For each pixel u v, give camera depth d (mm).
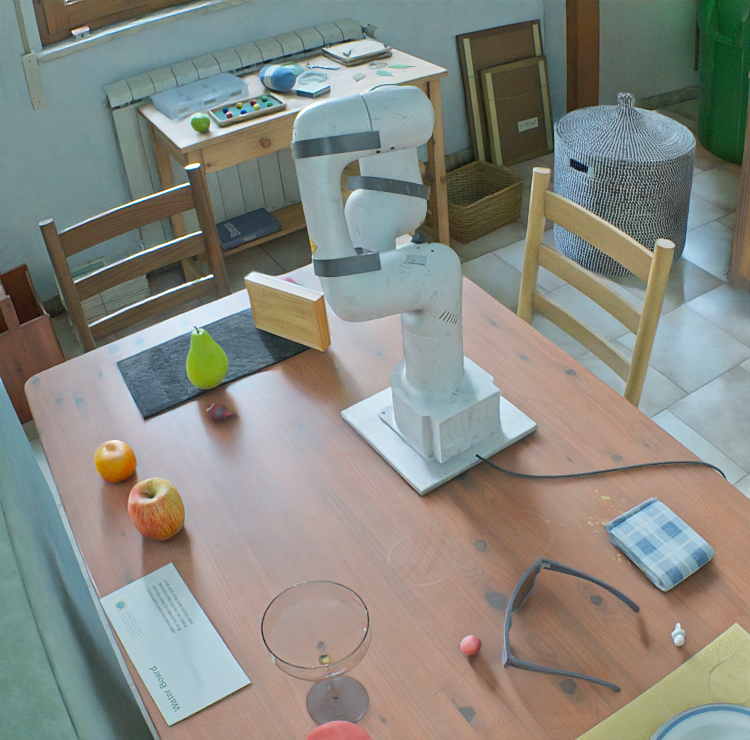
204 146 2252
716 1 3067
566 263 1564
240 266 3075
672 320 2594
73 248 1638
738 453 2104
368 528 1062
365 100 951
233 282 2990
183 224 2823
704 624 888
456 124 3458
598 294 1509
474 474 1121
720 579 936
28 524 1170
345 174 2584
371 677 885
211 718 852
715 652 852
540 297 1665
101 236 1666
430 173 2782
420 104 959
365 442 1189
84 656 1074
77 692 880
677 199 2634
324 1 2850
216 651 923
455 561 1007
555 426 1180
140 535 1078
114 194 2829
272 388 1302
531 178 3455
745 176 2244
